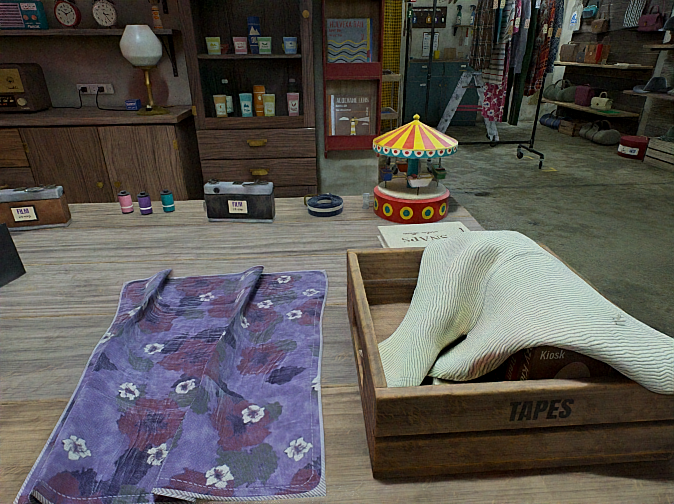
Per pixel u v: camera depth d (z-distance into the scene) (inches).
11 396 17.48
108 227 34.00
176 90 93.02
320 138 99.43
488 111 158.53
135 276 26.60
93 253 29.64
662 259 90.30
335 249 29.91
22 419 16.39
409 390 12.74
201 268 27.50
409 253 21.55
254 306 23.21
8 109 82.23
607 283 81.41
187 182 86.48
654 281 81.96
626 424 13.91
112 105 93.49
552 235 102.14
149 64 77.01
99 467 14.38
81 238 32.01
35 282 26.02
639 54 181.76
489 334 14.72
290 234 32.38
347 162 102.27
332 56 90.25
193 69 78.55
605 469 14.26
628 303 75.07
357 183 104.68
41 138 78.67
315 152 86.55
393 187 35.70
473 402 12.81
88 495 13.47
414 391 12.70
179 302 23.77
